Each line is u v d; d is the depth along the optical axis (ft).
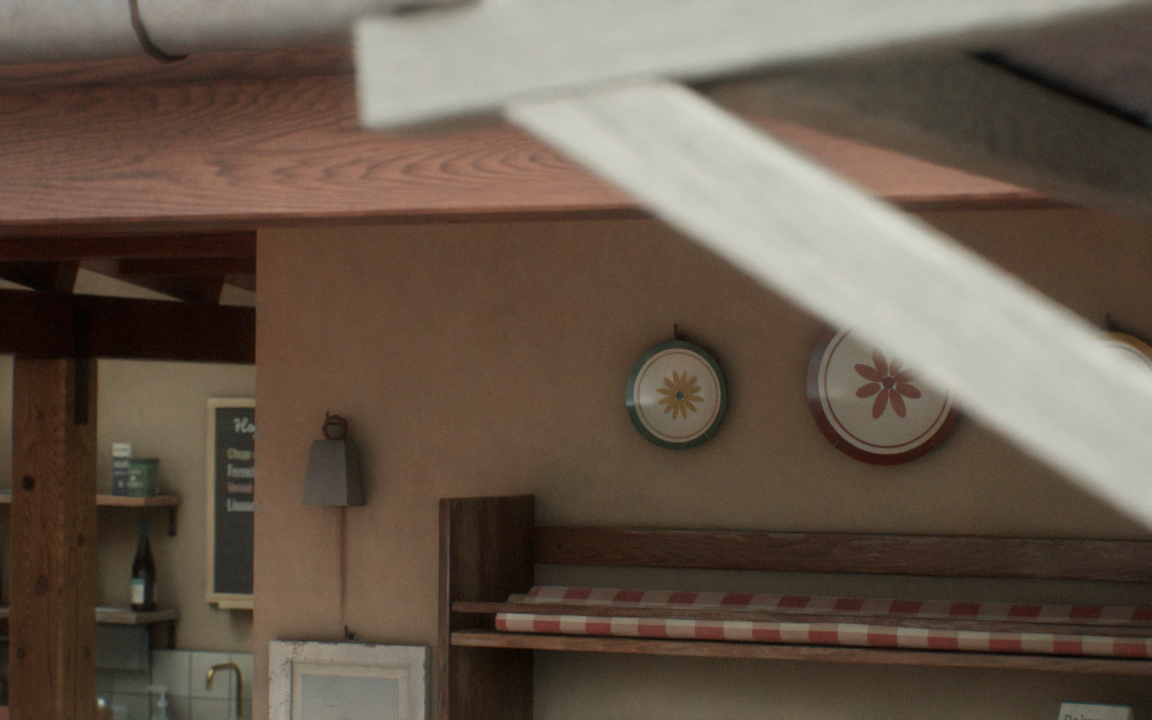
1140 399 3.385
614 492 14.733
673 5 3.638
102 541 30.820
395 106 3.801
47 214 9.717
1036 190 6.754
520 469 14.957
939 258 3.493
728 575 14.464
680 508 14.579
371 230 15.352
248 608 29.771
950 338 3.483
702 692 14.510
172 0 8.883
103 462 30.834
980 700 13.908
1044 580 13.788
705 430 14.472
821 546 14.206
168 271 22.398
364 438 15.344
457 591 14.092
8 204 9.784
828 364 14.209
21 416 22.095
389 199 9.174
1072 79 6.487
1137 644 12.617
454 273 15.140
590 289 14.812
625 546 14.644
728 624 13.421
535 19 3.718
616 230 14.757
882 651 13.104
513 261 14.998
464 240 15.119
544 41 3.712
